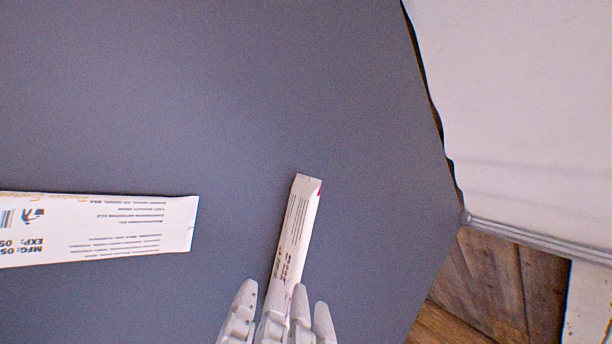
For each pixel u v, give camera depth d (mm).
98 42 124
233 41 166
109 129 131
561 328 731
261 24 177
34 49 111
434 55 306
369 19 248
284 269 186
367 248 297
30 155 114
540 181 337
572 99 242
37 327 123
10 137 110
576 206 320
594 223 332
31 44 110
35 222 109
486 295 927
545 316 738
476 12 245
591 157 262
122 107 133
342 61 232
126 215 130
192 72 153
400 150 316
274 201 204
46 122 116
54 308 126
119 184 137
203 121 160
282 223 212
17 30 107
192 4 148
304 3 197
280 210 209
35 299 122
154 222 139
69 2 116
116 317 144
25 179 114
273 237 208
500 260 670
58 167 121
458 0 246
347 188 260
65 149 121
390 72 281
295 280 177
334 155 241
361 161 269
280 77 192
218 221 176
